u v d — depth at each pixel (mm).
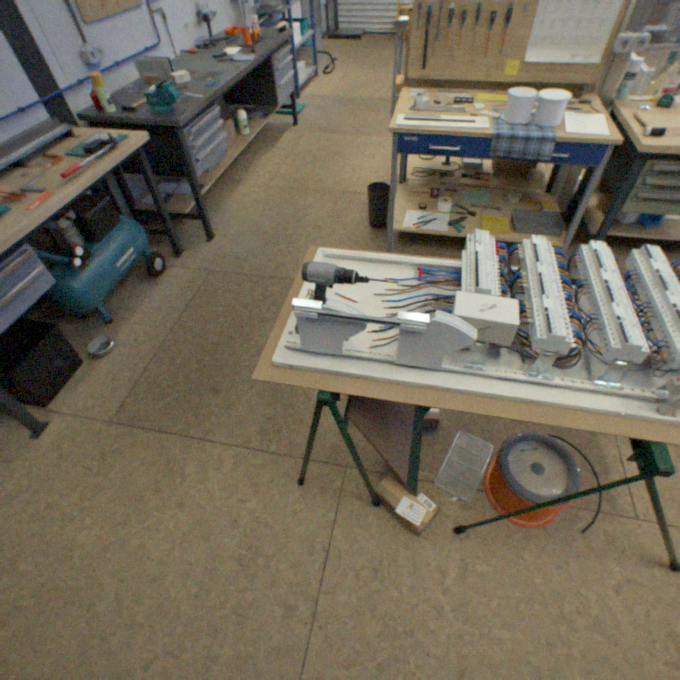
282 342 1240
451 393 1126
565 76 2440
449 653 1375
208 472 1831
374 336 1247
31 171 2037
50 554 1618
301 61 5203
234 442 1929
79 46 2522
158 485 1795
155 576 1554
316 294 1184
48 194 1869
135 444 1934
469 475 1791
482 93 2553
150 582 1540
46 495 1778
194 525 1677
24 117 2245
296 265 2828
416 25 2402
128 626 1450
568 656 1364
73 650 1412
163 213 2687
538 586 1499
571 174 2827
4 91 2132
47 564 1594
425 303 1272
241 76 3059
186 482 1802
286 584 1524
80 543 1641
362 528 1653
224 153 3529
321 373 1184
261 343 2349
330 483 1784
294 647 1396
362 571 1547
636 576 1515
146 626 1449
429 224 2738
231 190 3578
